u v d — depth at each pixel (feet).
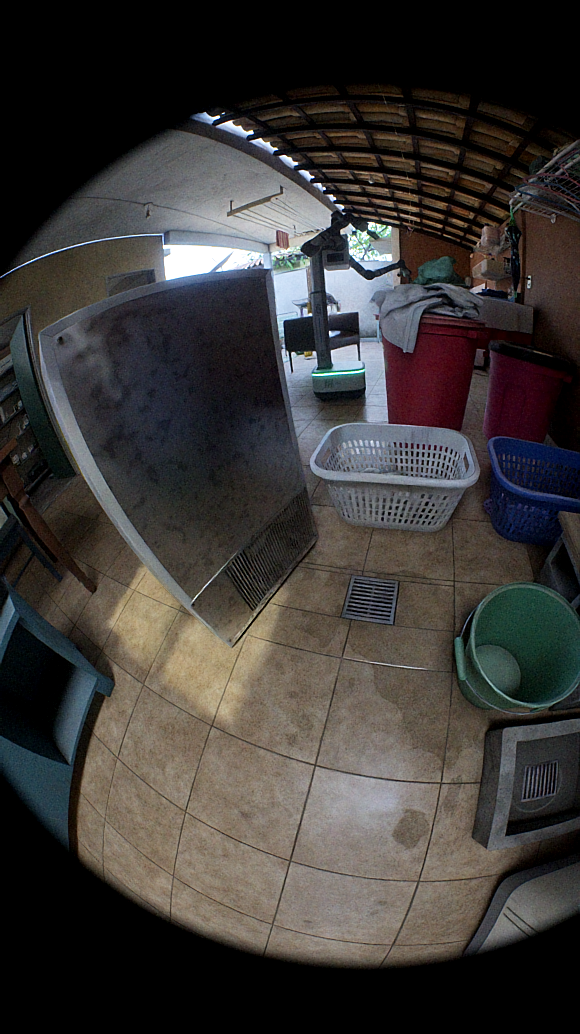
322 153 2.475
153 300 0.754
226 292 1.105
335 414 6.087
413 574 2.825
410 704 1.880
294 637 2.352
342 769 1.503
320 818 1.180
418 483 2.546
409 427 3.398
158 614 2.454
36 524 1.561
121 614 2.392
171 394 1.133
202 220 4.977
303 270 15.483
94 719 1.353
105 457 0.897
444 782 1.371
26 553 3.108
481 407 6.397
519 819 0.926
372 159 2.839
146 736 1.443
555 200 1.339
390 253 13.835
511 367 3.671
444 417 4.025
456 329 2.948
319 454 3.005
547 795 1.012
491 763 1.298
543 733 1.262
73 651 1.477
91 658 1.876
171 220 3.759
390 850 0.956
